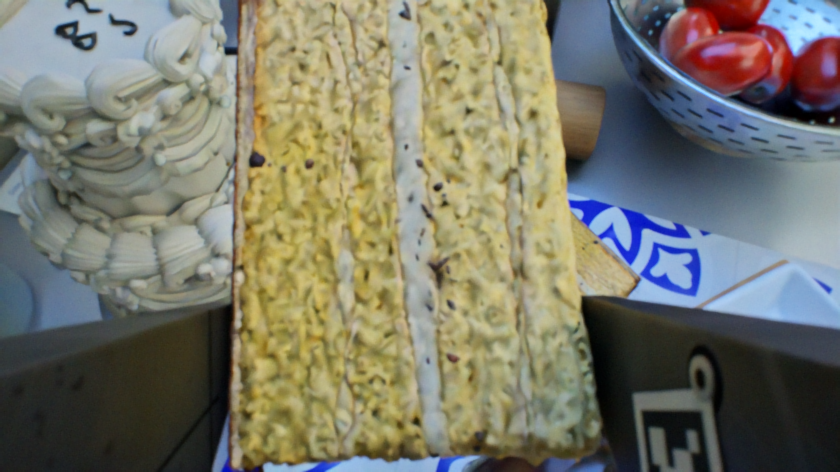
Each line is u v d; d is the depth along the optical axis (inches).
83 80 9.97
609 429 4.19
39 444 2.20
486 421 4.11
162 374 3.28
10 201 19.37
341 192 4.63
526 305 4.28
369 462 15.02
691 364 2.90
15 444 2.06
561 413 4.08
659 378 3.33
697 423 2.87
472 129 4.69
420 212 4.53
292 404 4.24
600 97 18.05
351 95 4.85
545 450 4.12
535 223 4.44
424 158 4.64
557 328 4.24
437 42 4.90
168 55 9.81
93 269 12.11
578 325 4.28
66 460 2.37
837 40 18.74
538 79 4.78
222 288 13.66
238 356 4.36
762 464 2.36
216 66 10.60
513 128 4.65
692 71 17.55
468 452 4.18
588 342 4.34
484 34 4.88
